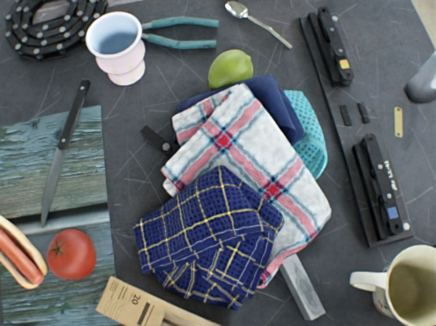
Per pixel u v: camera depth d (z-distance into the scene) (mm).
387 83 611
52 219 538
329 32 608
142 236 516
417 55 631
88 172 562
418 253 450
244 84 528
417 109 594
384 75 616
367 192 528
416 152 568
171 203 513
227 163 508
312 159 538
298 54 630
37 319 488
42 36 628
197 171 517
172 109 597
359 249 520
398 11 665
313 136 526
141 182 558
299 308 494
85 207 544
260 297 501
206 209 476
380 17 659
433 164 561
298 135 527
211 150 516
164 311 474
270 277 472
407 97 602
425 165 561
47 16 670
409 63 625
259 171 500
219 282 485
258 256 476
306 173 509
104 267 514
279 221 484
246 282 476
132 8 670
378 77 615
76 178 559
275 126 511
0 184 556
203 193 480
